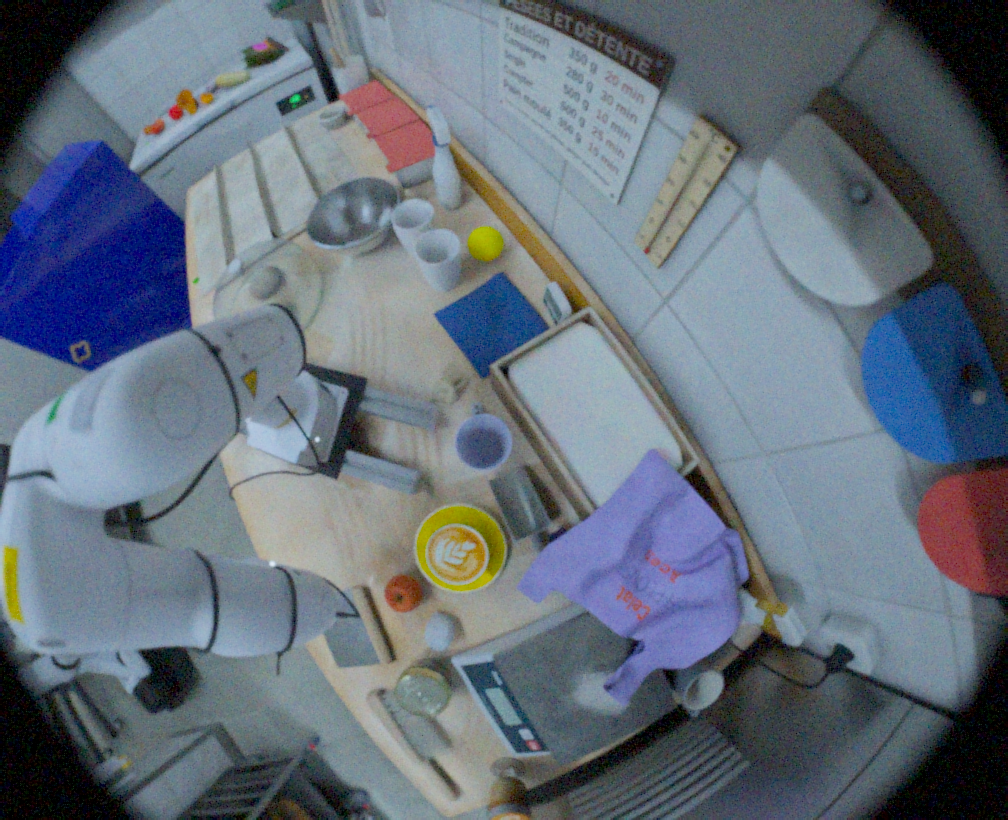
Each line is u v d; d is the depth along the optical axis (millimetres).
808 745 229
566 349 523
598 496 473
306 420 462
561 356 520
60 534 87
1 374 585
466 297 640
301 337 304
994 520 81
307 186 710
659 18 173
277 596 215
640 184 342
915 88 65
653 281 429
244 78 1003
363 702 457
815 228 154
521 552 538
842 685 273
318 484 557
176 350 140
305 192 711
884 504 213
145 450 110
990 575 81
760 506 426
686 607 388
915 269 103
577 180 439
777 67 132
